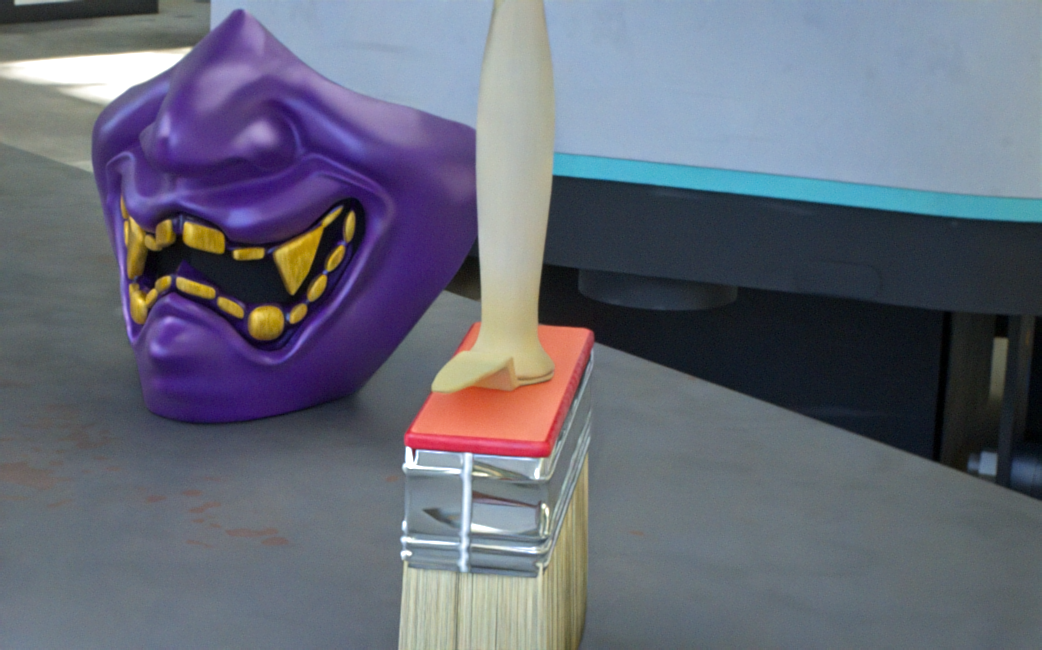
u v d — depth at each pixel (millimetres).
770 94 1040
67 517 687
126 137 802
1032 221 1021
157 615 613
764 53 1037
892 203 1030
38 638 597
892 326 1255
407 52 1107
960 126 1009
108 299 945
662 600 625
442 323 911
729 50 1043
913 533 679
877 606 622
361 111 771
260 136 758
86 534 673
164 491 711
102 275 986
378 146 767
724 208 1067
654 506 701
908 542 671
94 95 2949
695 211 1073
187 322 764
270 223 760
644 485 720
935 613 617
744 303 1287
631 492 713
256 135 758
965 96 1005
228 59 763
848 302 1262
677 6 1048
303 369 783
